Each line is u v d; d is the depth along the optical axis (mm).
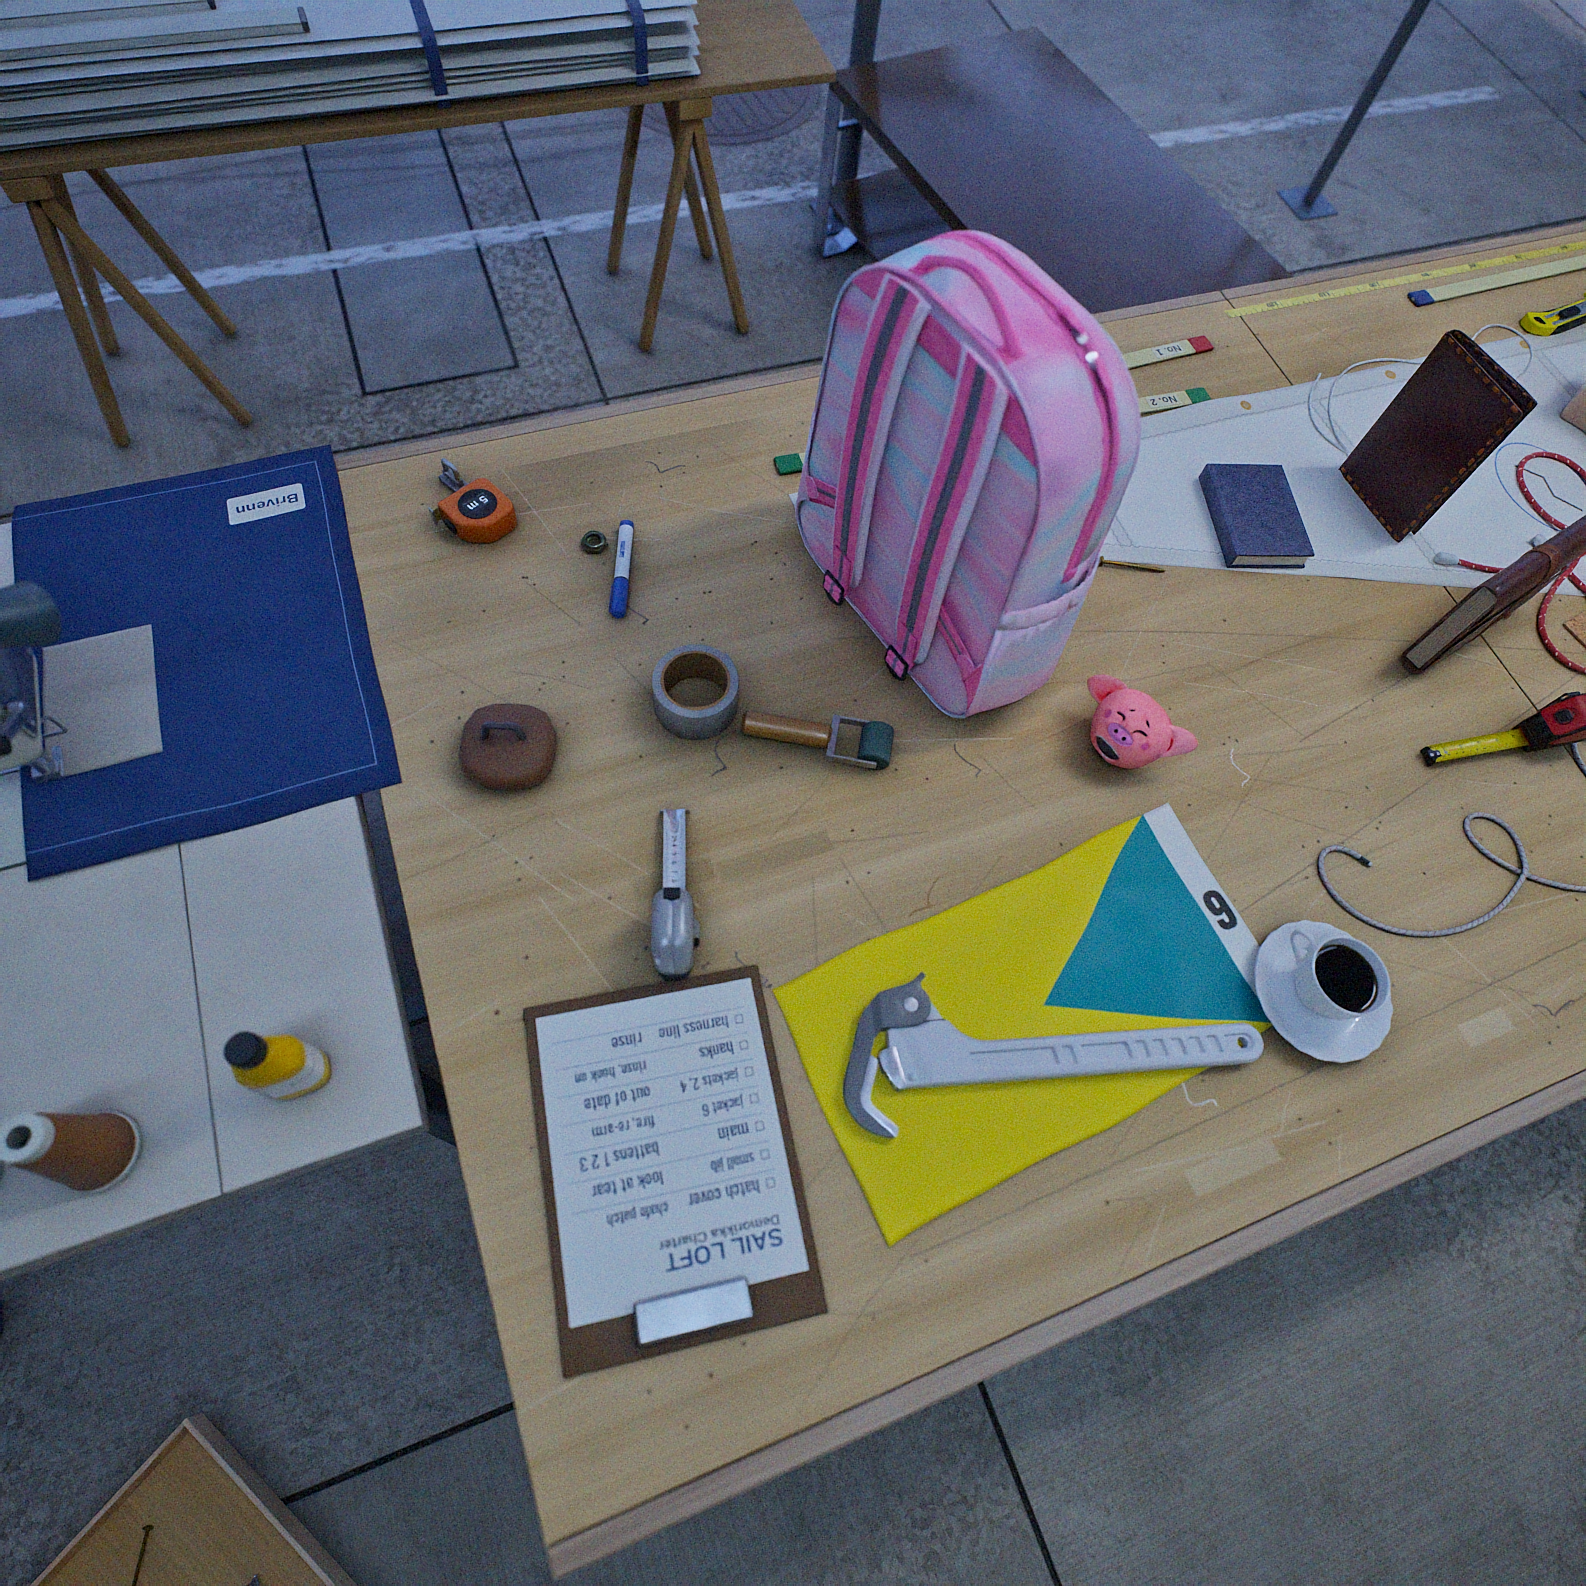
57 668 1053
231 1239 1535
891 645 1107
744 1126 921
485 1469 1442
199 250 2456
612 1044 941
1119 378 810
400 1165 1606
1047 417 782
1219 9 3455
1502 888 1117
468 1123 902
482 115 1825
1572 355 1544
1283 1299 1653
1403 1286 1681
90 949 934
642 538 1208
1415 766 1178
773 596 1190
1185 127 3120
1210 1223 929
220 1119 882
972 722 1142
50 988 915
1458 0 3653
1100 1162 943
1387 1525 1527
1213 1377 1592
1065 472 810
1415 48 3472
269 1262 1527
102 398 2047
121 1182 852
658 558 1198
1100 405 802
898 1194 912
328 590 1131
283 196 2571
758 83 1955
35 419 2180
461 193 2643
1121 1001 1014
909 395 887
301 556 1147
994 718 1147
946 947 1020
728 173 2792
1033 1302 885
